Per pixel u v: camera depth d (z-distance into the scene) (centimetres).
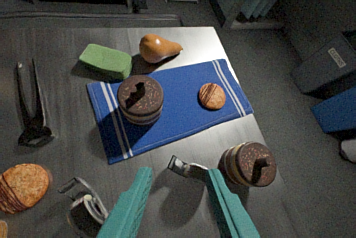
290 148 146.6
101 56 34.5
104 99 33.1
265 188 34.6
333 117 152.4
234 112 39.6
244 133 38.5
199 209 30.0
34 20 133.6
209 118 37.3
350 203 139.9
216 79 42.3
